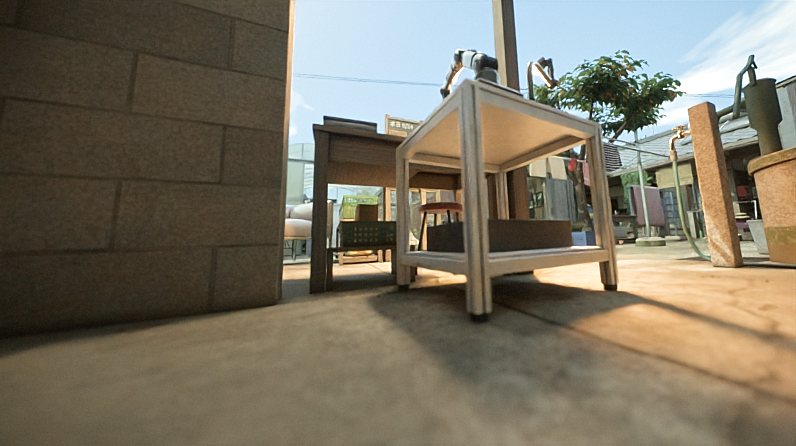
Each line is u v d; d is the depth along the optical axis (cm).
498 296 81.5
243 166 81.9
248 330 57.0
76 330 62.0
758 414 25.3
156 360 43.1
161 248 71.3
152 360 43.2
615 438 23.0
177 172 74.8
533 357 39.1
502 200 130.0
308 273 171.5
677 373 33.2
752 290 76.7
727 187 129.6
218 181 78.7
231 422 27.0
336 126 114.2
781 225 133.0
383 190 260.2
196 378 36.5
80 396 33.0
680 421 24.7
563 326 52.0
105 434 25.9
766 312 56.0
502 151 112.3
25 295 60.2
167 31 78.0
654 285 89.5
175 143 75.4
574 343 43.7
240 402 30.4
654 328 49.1
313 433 25.0
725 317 53.8
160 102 75.1
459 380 33.5
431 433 24.4
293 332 54.7
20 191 61.9
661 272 117.9
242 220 80.0
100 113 69.5
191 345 49.3
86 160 67.2
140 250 69.4
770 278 93.9
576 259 75.3
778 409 25.9
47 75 66.2
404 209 103.7
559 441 22.9
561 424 24.9
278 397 31.2
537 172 322.1
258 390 32.9
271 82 88.5
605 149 292.8
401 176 104.1
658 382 31.3
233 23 85.8
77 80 68.4
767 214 142.2
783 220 131.6
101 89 70.2
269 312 72.2
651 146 1029.7
